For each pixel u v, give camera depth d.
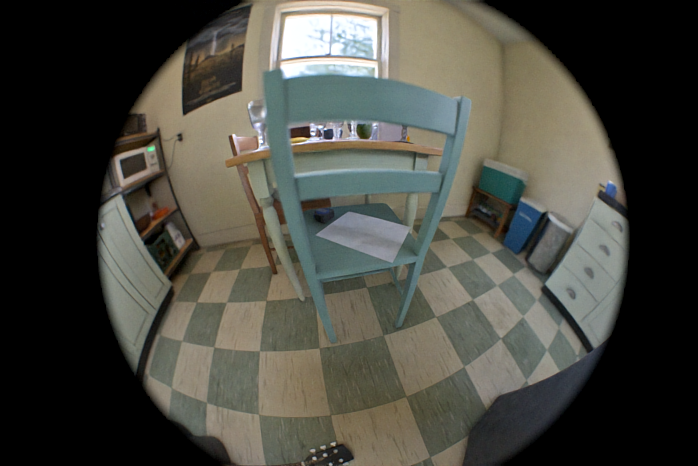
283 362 0.492
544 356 0.331
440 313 0.717
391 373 0.487
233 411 0.237
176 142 0.516
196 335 0.453
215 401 0.234
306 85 0.133
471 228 1.490
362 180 0.251
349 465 0.157
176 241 0.796
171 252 0.700
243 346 0.506
